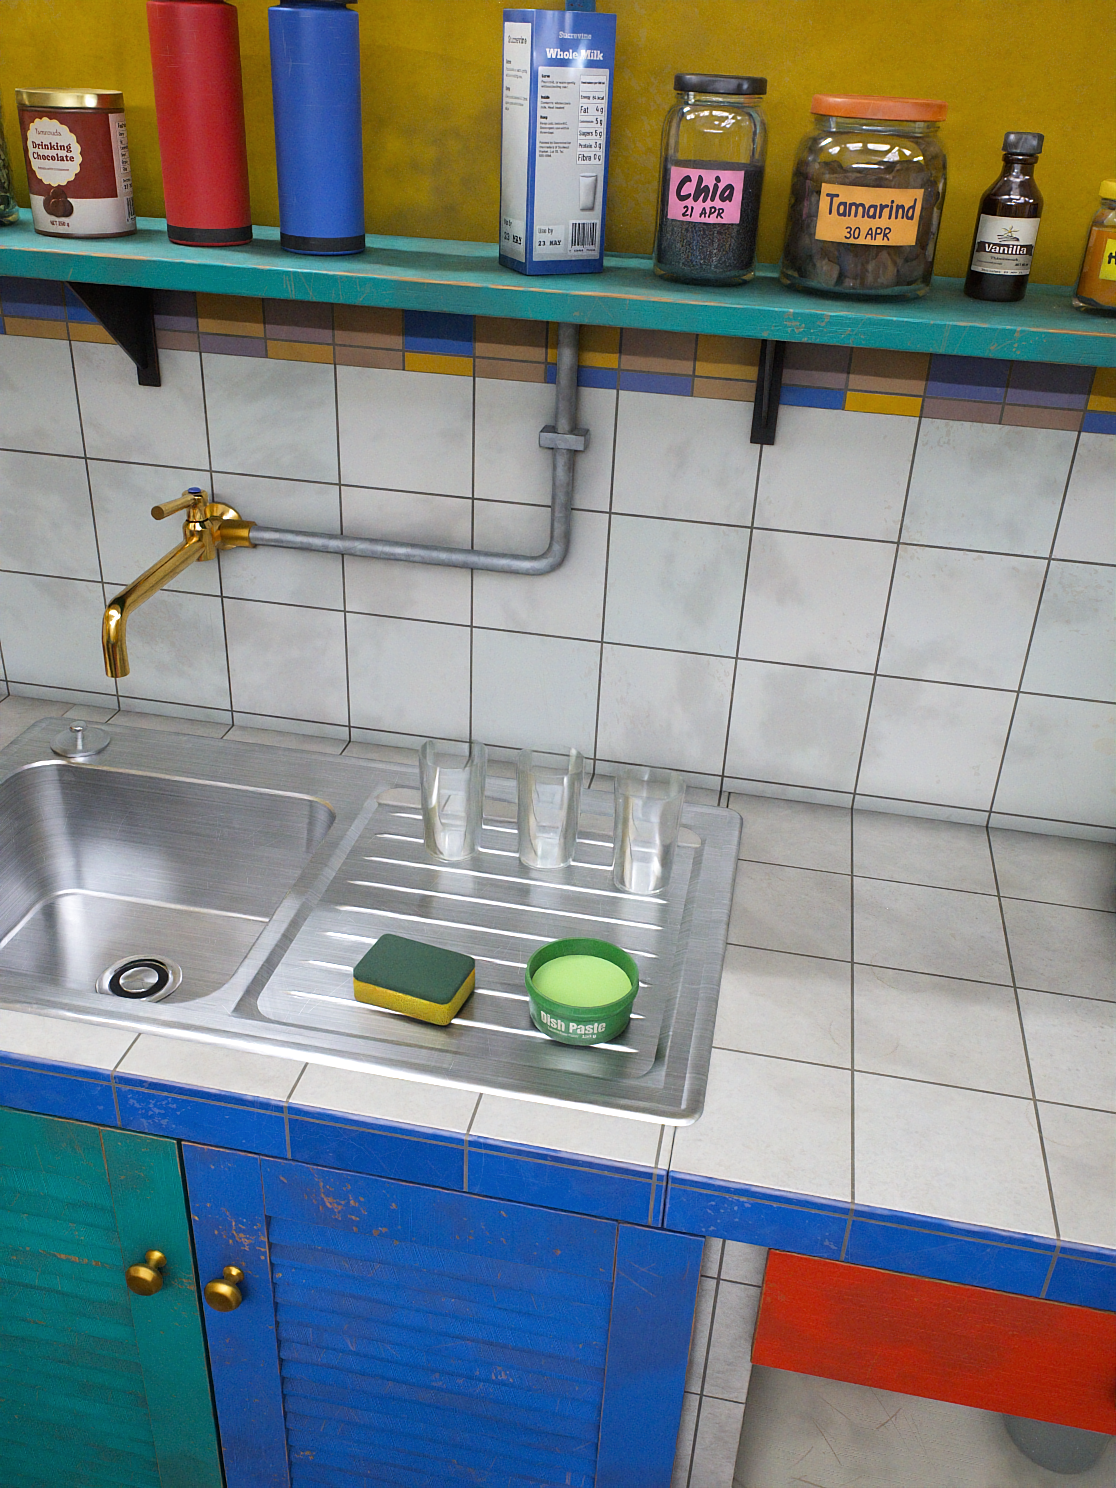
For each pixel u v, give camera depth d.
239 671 1.560
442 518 1.419
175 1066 1.077
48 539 1.526
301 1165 1.080
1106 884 1.375
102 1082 1.074
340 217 1.154
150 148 1.307
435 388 1.353
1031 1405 1.046
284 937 1.233
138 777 1.489
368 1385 1.209
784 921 1.292
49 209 1.182
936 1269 0.993
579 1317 1.106
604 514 1.382
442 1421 1.210
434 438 1.378
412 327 1.327
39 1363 1.297
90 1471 1.366
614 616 1.434
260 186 1.304
